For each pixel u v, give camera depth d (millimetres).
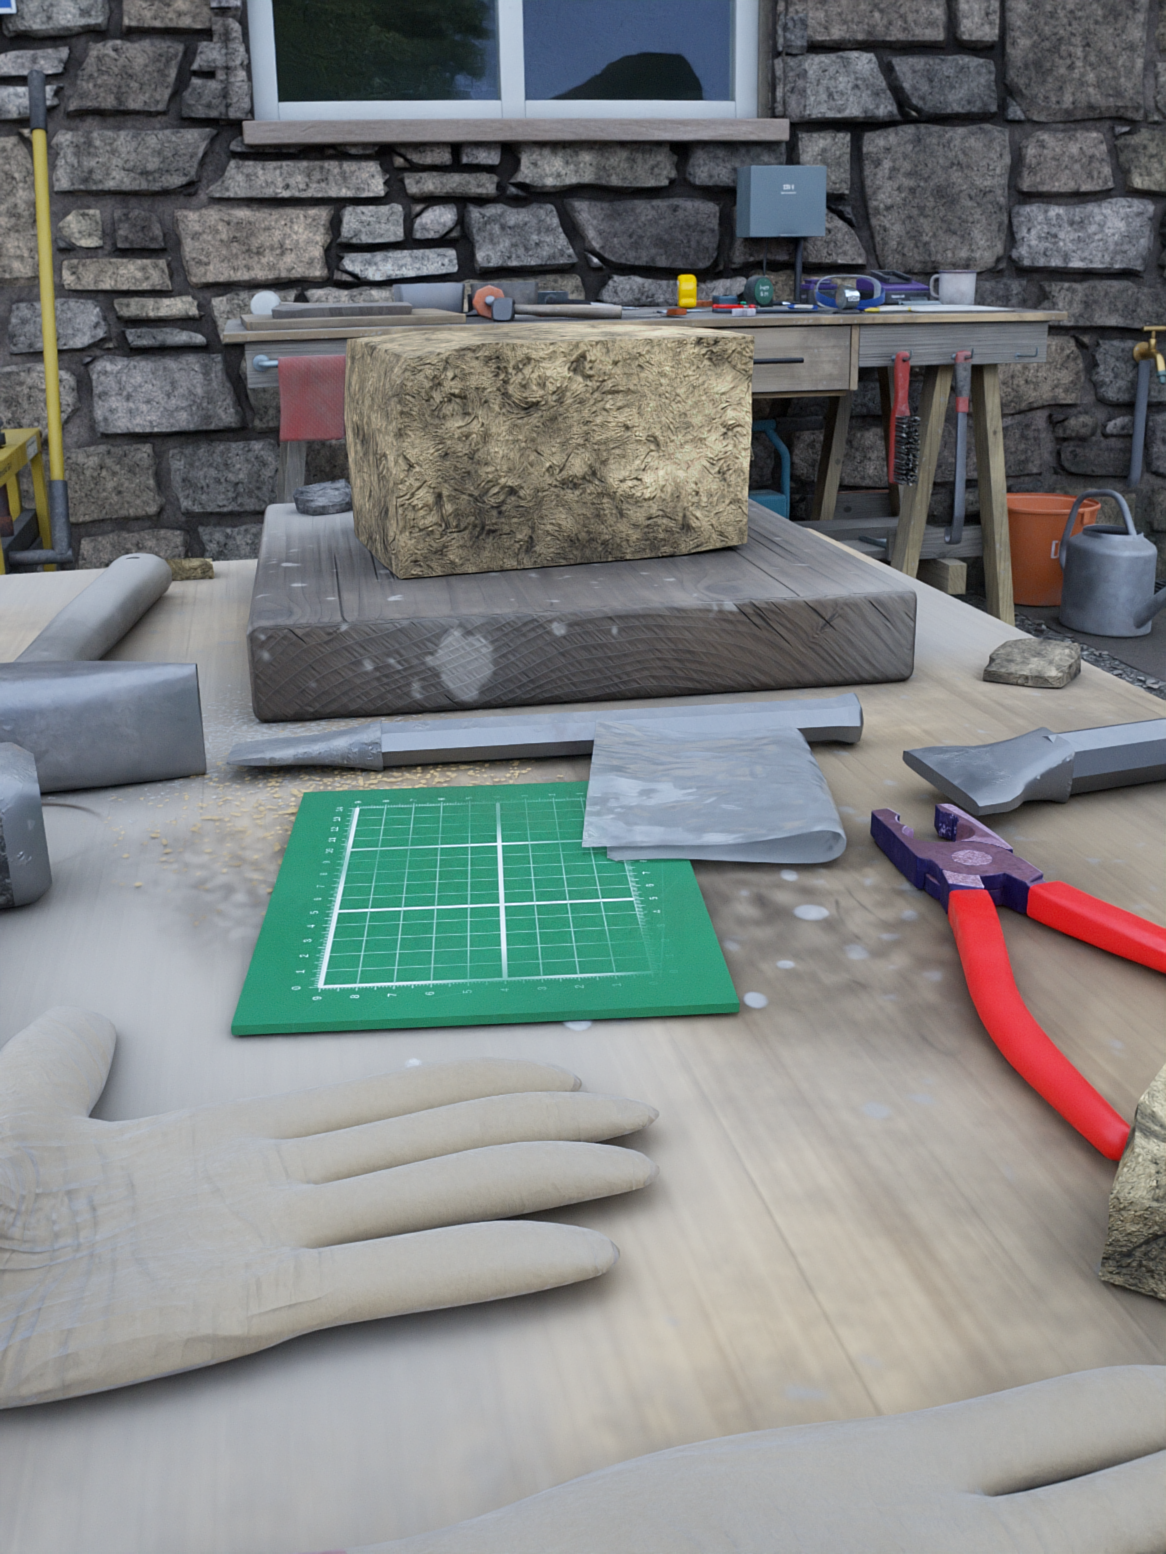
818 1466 228
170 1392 268
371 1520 240
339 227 3739
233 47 3522
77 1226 302
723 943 442
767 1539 210
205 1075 375
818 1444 233
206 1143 324
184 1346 266
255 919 463
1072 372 4216
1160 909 458
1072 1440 237
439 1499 244
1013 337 3281
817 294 3547
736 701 677
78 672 569
